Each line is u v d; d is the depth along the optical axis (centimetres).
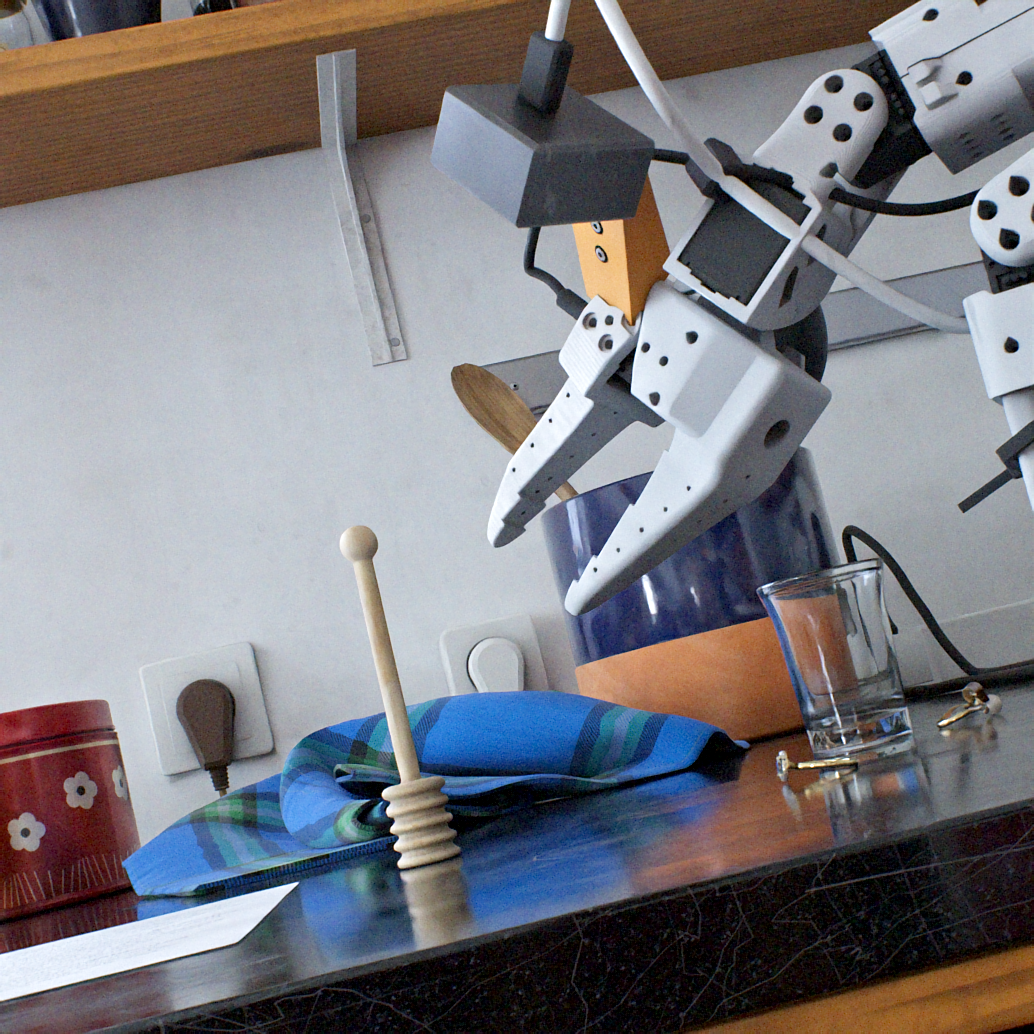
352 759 84.8
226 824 90.9
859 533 122.2
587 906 30.5
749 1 121.2
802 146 48.1
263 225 128.4
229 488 125.3
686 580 96.7
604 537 98.7
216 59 110.0
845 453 130.1
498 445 127.6
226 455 125.6
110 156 121.5
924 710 83.9
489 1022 29.7
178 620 123.6
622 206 46.8
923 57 47.3
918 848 30.5
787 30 128.4
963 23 46.9
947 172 134.2
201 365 126.4
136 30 109.4
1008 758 41.2
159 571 124.0
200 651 122.8
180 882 79.3
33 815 98.1
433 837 54.7
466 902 37.3
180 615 123.6
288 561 124.9
